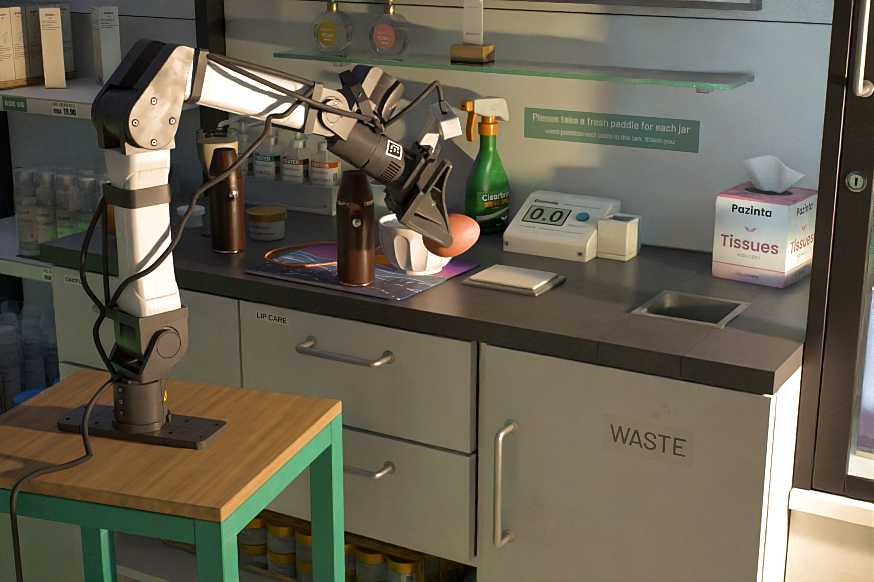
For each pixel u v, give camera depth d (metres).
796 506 1.699
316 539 1.734
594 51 2.097
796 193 1.917
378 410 1.868
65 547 2.436
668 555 1.689
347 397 1.891
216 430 1.580
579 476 1.728
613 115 2.106
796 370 1.645
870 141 1.556
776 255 1.882
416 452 1.852
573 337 1.680
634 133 2.096
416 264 1.925
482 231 2.184
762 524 1.616
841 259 1.607
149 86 1.467
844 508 1.667
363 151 1.702
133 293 1.540
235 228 2.058
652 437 1.659
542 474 1.756
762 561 1.642
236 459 1.523
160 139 1.490
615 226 2.025
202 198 2.457
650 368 1.636
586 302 1.823
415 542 1.892
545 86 2.154
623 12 2.057
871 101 1.544
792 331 1.702
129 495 1.432
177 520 1.422
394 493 1.890
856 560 1.689
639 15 2.049
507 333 1.728
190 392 1.731
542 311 1.783
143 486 1.452
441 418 1.816
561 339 1.689
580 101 2.130
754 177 1.933
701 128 2.039
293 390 1.938
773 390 1.562
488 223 2.184
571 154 2.160
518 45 2.161
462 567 2.202
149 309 1.542
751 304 1.816
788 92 1.959
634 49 2.062
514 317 1.757
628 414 1.669
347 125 1.664
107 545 1.863
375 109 1.704
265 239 2.145
